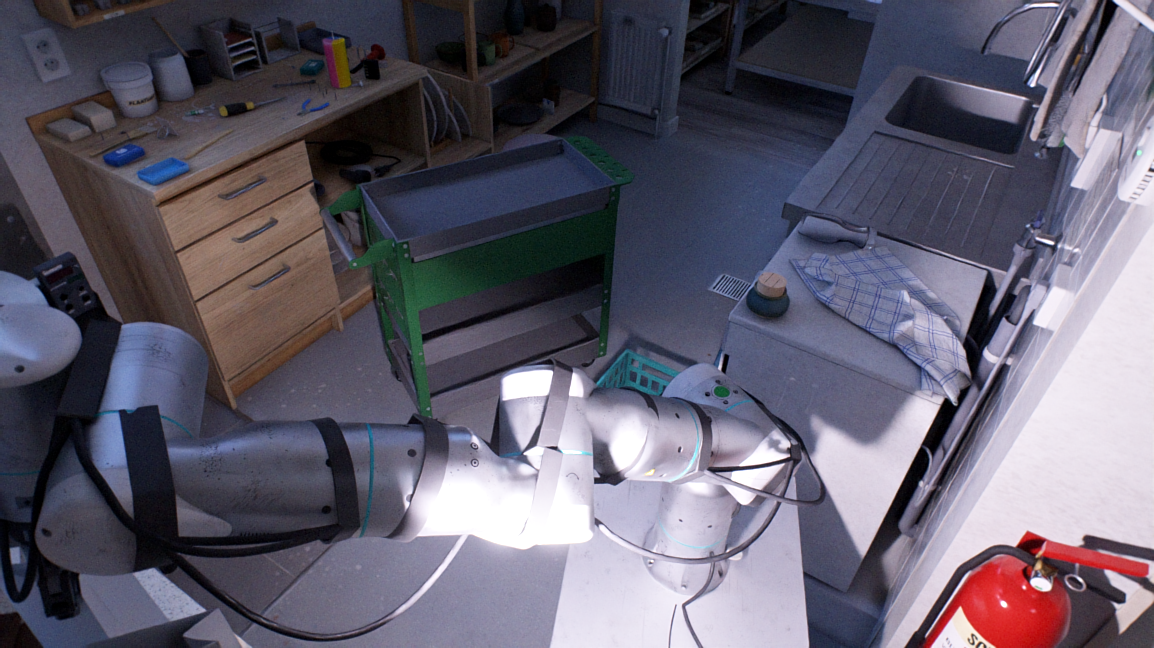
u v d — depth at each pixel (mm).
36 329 619
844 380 1500
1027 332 1425
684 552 1236
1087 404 1025
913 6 3183
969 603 1156
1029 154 2191
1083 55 1996
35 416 614
